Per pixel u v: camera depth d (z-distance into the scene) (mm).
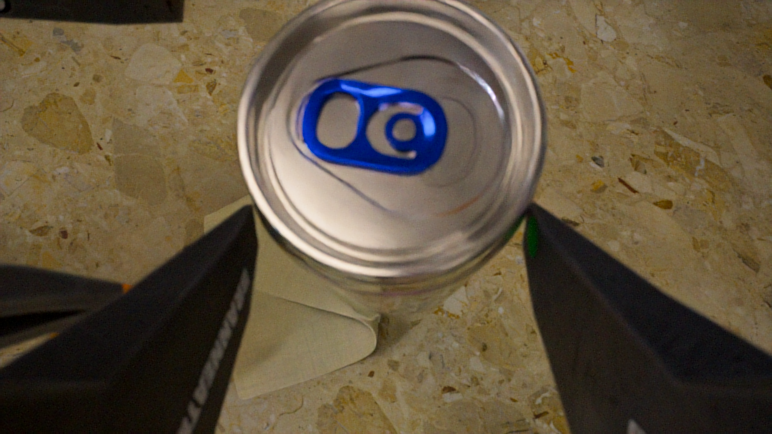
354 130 113
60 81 443
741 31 483
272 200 111
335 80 113
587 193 419
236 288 113
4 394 58
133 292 93
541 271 114
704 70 465
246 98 111
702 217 414
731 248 406
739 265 401
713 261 401
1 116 430
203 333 100
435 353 372
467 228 110
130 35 462
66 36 460
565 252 104
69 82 443
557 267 106
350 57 115
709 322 84
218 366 107
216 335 105
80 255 390
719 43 477
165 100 439
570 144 435
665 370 75
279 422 353
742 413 61
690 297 391
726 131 443
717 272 398
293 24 113
